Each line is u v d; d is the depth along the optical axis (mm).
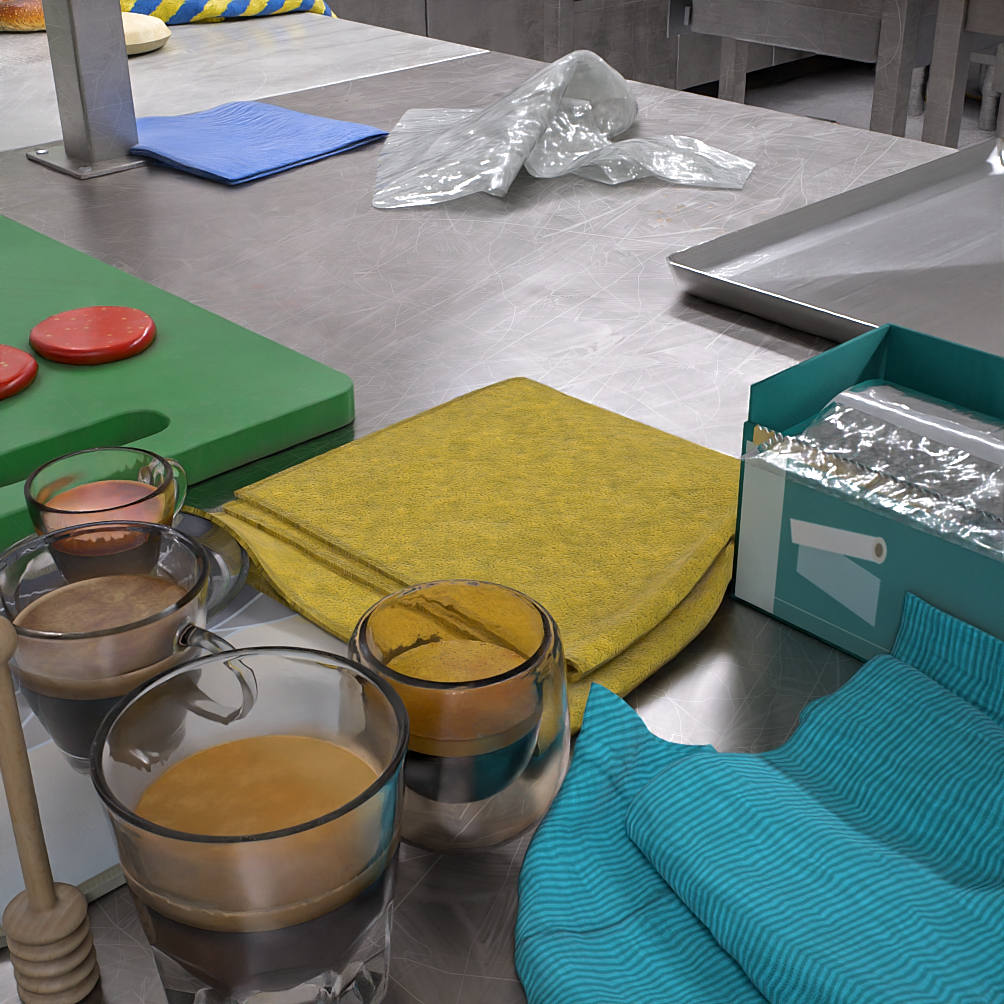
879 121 2217
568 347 748
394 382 712
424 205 961
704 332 763
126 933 395
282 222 933
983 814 412
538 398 664
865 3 2180
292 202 970
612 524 561
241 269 856
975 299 795
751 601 531
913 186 954
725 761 429
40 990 368
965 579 458
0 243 845
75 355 684
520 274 844
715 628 521
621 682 480
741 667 499
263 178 1019
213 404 649
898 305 788
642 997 368
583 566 534
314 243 896
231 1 1510
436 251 880
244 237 907
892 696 456
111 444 644
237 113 1146
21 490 579
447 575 530
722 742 464
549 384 708
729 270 837
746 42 3003
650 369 722
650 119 1150
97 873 409
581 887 401
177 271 854
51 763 452
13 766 343
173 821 350
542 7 3919
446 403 660
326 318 787
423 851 421
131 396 657
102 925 397
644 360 732
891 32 2153
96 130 1036
